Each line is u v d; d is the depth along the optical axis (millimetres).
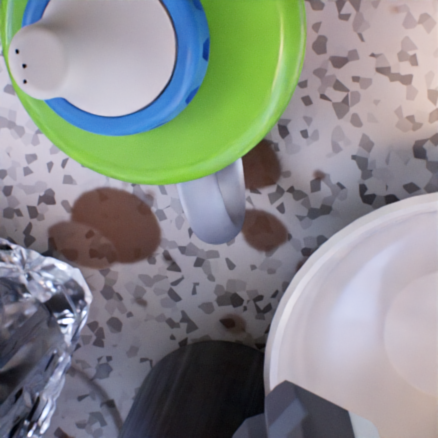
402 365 315
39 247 332
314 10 298
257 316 326
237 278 324
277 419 136
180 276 327
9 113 321
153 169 239
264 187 314
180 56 220
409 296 309
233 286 325
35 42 201
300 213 315
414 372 315
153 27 217
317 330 304
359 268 300
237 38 227
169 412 283
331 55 301
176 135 235
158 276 328
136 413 297
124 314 333
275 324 277
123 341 336
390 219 267
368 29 297
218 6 226
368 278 303
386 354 315
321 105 305
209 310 328
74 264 331
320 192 312
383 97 302
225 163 237
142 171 239
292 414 134
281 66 228
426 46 296
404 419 314
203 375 303
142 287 330
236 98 231
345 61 301
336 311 305
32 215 329
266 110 231
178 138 236
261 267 321
